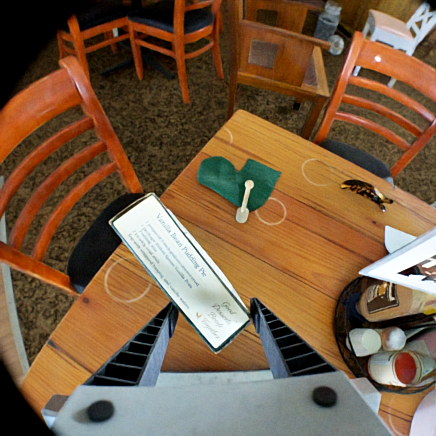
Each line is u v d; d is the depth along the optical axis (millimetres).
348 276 439
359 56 760
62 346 316
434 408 328
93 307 348
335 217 491
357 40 719
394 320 416
